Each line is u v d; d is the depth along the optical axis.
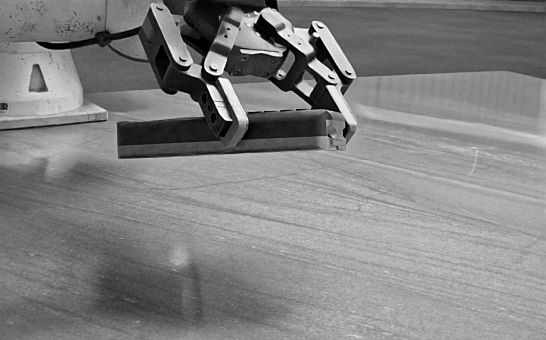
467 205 0.693
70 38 0.662
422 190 0.731
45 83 0.907
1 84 0.888
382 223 0.638
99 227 0.598
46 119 0.901
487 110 1.125
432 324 0.467
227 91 0.460
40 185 0.690
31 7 0.624
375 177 0.765
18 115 0.894
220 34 0.486
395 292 0.510
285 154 0.832
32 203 0.643
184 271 0.527
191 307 0.476
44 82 0.909
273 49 0.511
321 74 0.514
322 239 0.597
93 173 0.733
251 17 0.526
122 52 0.697
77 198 0.661
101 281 0.504
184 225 0.612
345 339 0.445
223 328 0.452
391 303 0.494
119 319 0.455
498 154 0.877
